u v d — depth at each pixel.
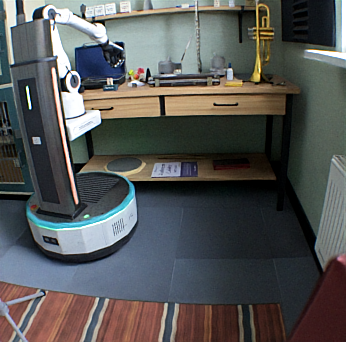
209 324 1.125
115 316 1.183
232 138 2.302
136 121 2.329
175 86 1.658
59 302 1.250
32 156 1.334
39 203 1.457
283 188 1.786
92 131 2.402
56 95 1.227
